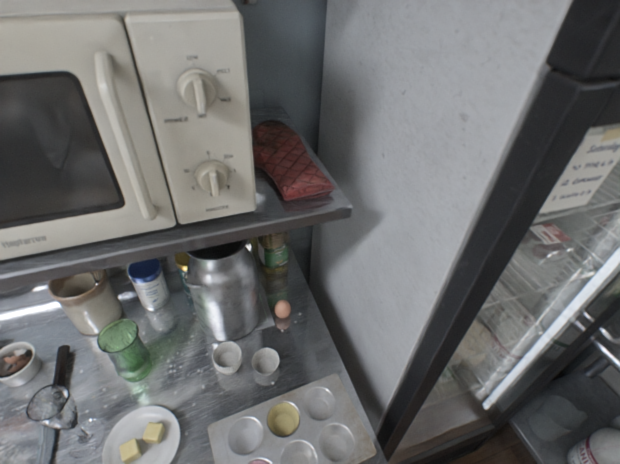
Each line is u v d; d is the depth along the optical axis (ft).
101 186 1.571
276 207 2.025
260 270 3.686
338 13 2.381
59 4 1.267
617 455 3.701
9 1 1.277
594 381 5.021
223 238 1.893
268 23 2.583
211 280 2.596
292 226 2.003
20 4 1.249
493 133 1.393
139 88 1.349
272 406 2.600
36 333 3.090
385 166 2.210
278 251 3.349
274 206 2.030
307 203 2.060
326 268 3.751
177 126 1.482
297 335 3.154
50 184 1.493
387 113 2.069
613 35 0.970
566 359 3.285
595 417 4.666
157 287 3.169
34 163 1.420
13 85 1.234
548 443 4.421
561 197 1.480
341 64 2.490
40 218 1.553
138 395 2.738
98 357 2.949
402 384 2.601
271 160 2.235
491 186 1.497
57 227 1.596
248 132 1.604
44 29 1.142
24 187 1.466
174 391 2.768
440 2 1.513
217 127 1.541
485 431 4.358
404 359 2.492
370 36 2.073
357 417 2.561
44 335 3.079
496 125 1.372
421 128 1.804
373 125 2.247
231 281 2.626
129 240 1.797
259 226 1.922
